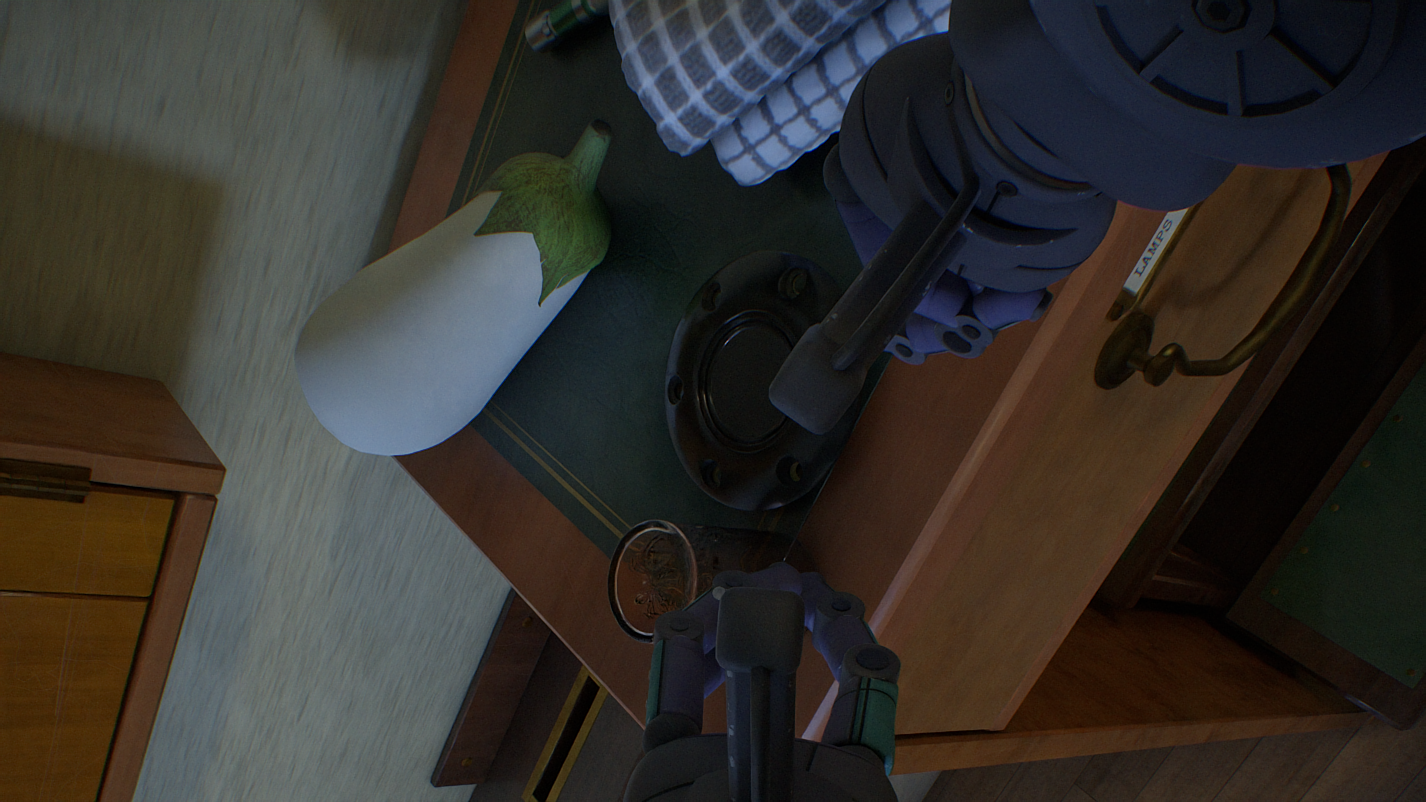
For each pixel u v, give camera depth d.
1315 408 1.112
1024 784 1.328
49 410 0.486
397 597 0.743
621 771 0.785
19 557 0.482
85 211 0.504
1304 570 0.915
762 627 0.178
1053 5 0.143
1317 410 1.111
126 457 0.484
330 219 0.571
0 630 0.496
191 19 0.484
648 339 0.437
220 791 0.752
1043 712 0.577
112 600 0.520
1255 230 0.387
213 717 0.713
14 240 0.494
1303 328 0.726
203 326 0.565
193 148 0.514
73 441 0.472
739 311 0.380
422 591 0.753
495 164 0.507
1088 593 0.489
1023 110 0.169
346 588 0.714
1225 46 0.130
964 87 0.192
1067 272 0.228
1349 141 0.136
